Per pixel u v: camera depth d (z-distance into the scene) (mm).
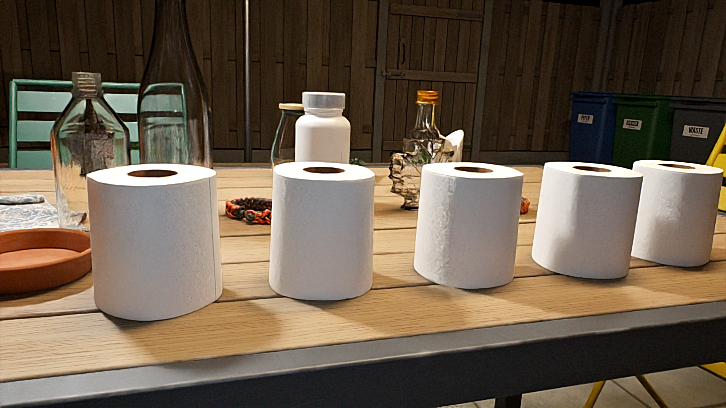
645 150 4325
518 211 492
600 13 5689
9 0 4187
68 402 296
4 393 298
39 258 488
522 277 525
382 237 632
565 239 523
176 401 315
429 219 490
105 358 338
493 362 382
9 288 422
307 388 340
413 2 5094
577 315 437
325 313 418
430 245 492
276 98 4972
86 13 4353
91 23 4380
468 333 395
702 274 549
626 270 531
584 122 5000
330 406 349
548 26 5537
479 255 476
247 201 728
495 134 5681
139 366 334
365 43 5048
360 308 430
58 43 4362
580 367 409
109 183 370
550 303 457
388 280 495
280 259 444
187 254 398
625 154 4543
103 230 383
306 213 425
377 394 358
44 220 610
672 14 5007
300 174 437
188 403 318
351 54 5037
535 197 904
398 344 373
